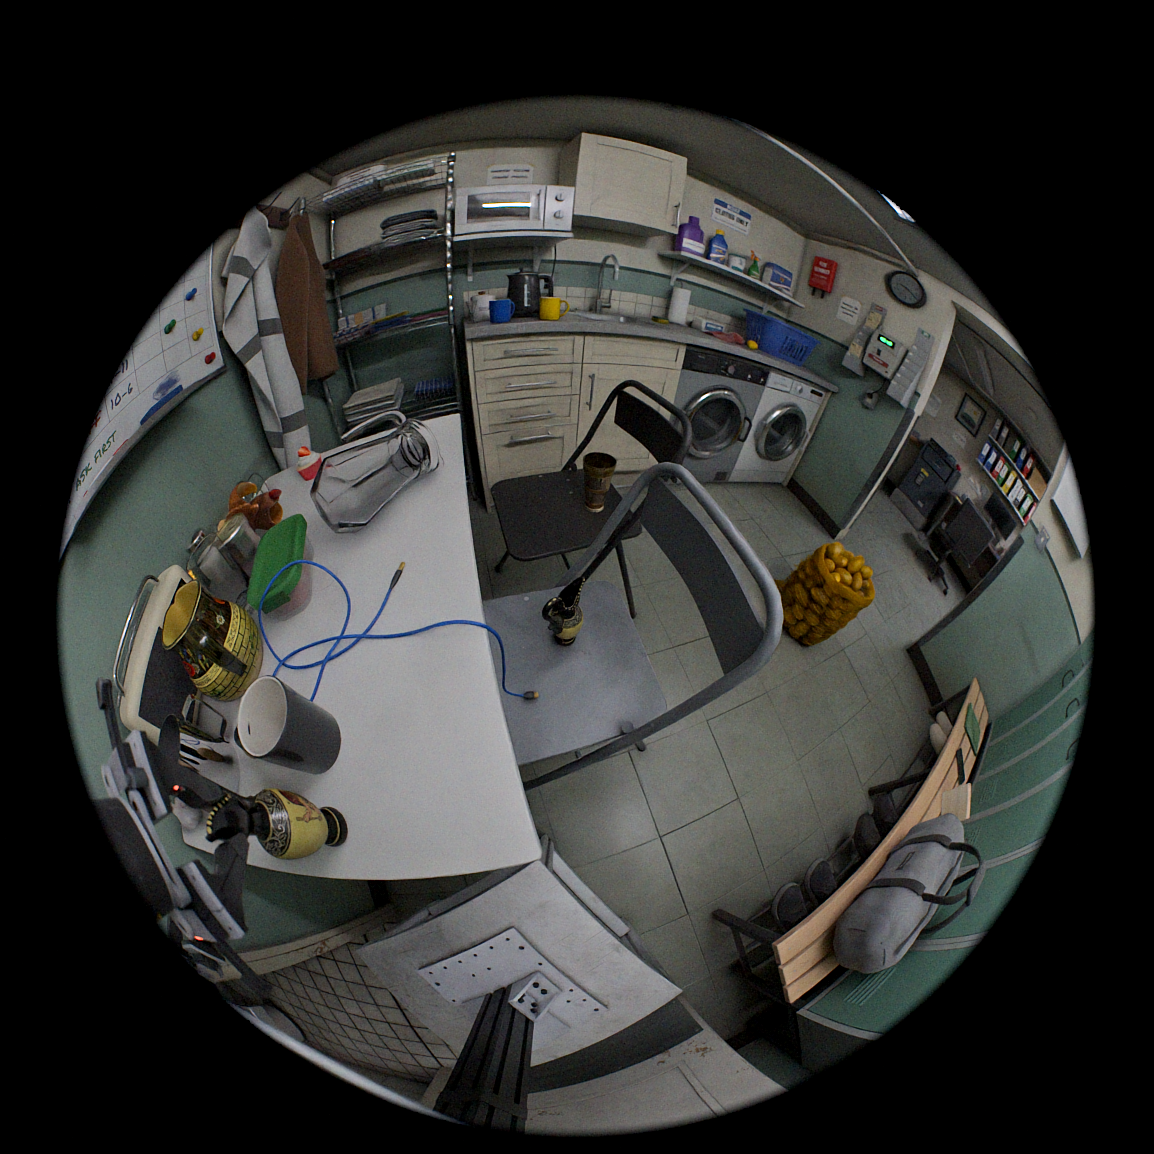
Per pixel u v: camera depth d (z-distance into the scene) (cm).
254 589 28.6
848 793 85.4
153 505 16.1
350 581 37.9
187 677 20.9
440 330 108.2
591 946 33.4
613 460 79.5
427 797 25.1
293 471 55.9
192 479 26.4
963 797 34.2
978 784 36.9
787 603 121.9
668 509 53.1
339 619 34.6
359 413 103.1
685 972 53.3
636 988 27.7
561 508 89.3
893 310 48.8
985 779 34.2
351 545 41.7
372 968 23.8
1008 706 44.3
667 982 28.1
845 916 30.2
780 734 100.8
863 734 99.0
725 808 86.7
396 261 65.6
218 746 19.1
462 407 114.8
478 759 27.8
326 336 54.4
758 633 37.1
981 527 97.6
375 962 25.0
